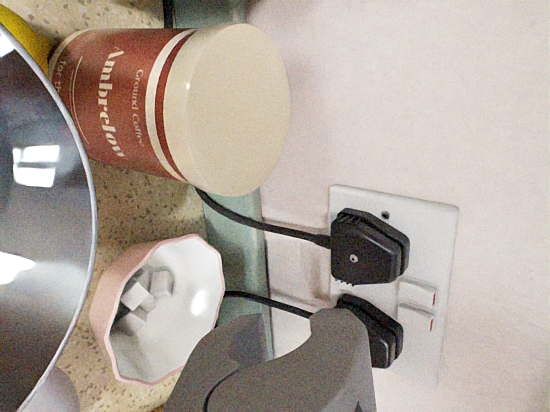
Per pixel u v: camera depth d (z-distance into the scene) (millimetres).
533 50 231
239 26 216
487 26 238
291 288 399
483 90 250
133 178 328
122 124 228
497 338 304
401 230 301
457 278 303
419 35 258
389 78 276
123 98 223
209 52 202
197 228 397
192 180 224
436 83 262
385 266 291
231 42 213
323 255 362
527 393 308
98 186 306
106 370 346
